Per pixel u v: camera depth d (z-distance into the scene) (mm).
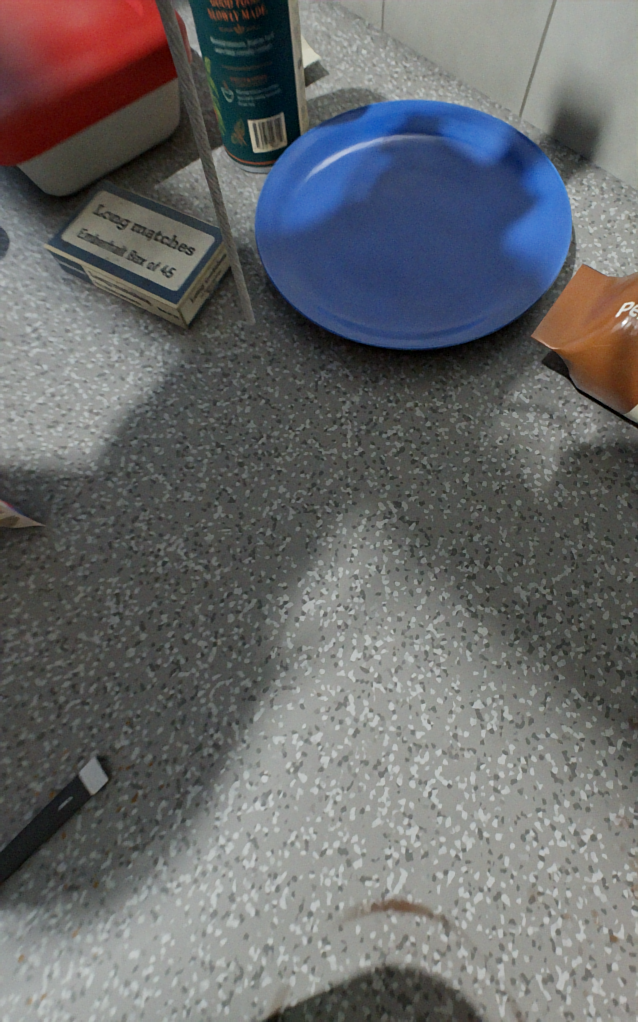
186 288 263
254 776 197
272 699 207
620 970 169
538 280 252
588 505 227
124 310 286
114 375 271
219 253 274
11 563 236
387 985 171
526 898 177
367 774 195
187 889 185
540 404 247
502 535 225
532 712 198
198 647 216
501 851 183
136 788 198
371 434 247
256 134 294
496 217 283
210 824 192
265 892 183
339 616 217
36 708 212
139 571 230
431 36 336
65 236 283
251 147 302
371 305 266
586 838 182
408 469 239
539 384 251
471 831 186
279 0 243
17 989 178
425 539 226
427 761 195
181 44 76
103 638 220
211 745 202
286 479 242
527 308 243
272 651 214
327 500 236
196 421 257
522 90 310
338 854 186
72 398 267
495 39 303
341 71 350
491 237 278
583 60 273
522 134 286
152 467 249
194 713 207
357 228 288
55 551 237
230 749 201
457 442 243
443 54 337
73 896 187
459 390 253
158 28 274
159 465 249
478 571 220
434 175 299
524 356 257
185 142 335
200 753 201
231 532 234
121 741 205
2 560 237
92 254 277
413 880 181
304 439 249
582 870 179
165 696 210
